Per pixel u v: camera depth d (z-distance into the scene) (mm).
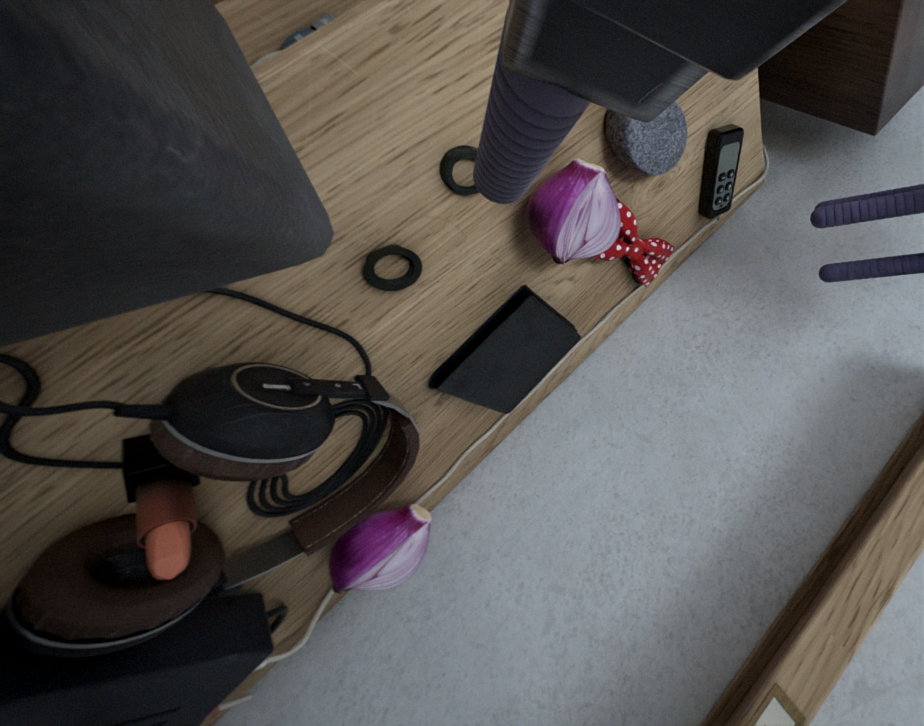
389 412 333
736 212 560
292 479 304
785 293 478
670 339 482
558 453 442
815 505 362
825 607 268
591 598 365
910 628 308
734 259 520
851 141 579
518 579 387
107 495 231
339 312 266
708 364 455
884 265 335
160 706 258
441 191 272
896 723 285
